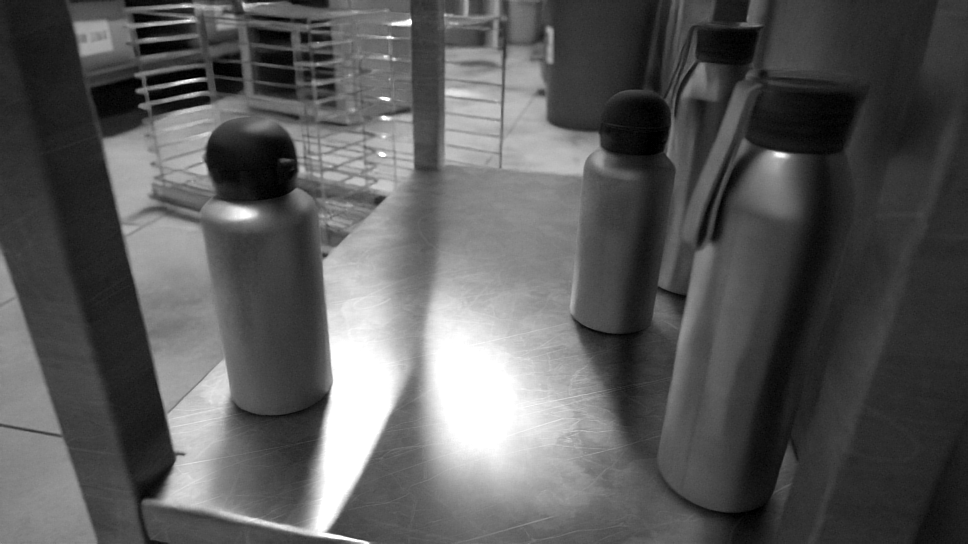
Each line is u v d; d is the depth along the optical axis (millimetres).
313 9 1247
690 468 354
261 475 377
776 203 281
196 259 1221
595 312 522
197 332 989
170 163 1760
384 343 507
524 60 3581
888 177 234
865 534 262
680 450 357
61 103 278
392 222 733
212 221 372
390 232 707
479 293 584
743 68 508
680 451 357
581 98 2114
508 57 3674
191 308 1055
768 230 285
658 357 496
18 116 264
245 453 394
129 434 344
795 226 281
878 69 402
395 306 560
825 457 263
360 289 587
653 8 2031
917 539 296
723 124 292
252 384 414
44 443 763
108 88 2672
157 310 1047
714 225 306
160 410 367
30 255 295
